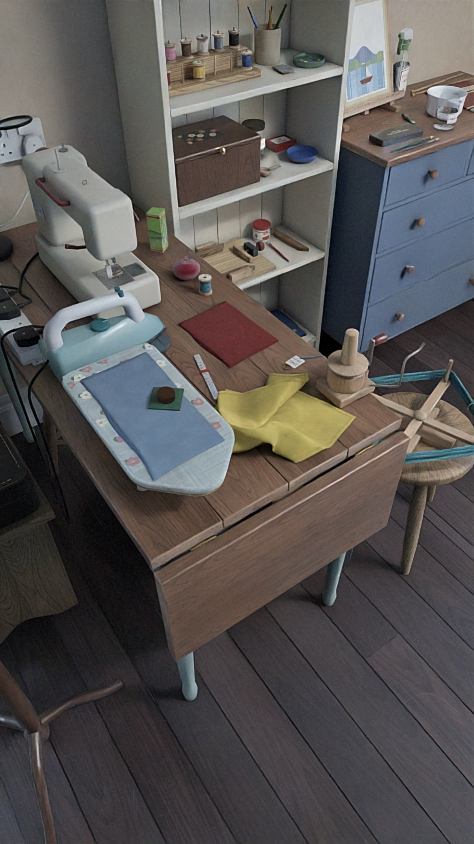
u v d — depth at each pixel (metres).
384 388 2.405
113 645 1.697
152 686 1.618
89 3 1.597
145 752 1.507
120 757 1.500
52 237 1.538
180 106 1.603
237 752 1.504
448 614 1.747
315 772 1.471
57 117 1.717
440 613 1.749
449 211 2.226
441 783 1.451
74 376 1.227
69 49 1.634
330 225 2.173
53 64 1.633
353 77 2.003
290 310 2.590
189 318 1.480
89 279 1.450
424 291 2.442
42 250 1.591
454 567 1.851
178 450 1.083
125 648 1.690
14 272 1.633
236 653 1.676
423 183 2.052
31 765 1.360
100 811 1.421
